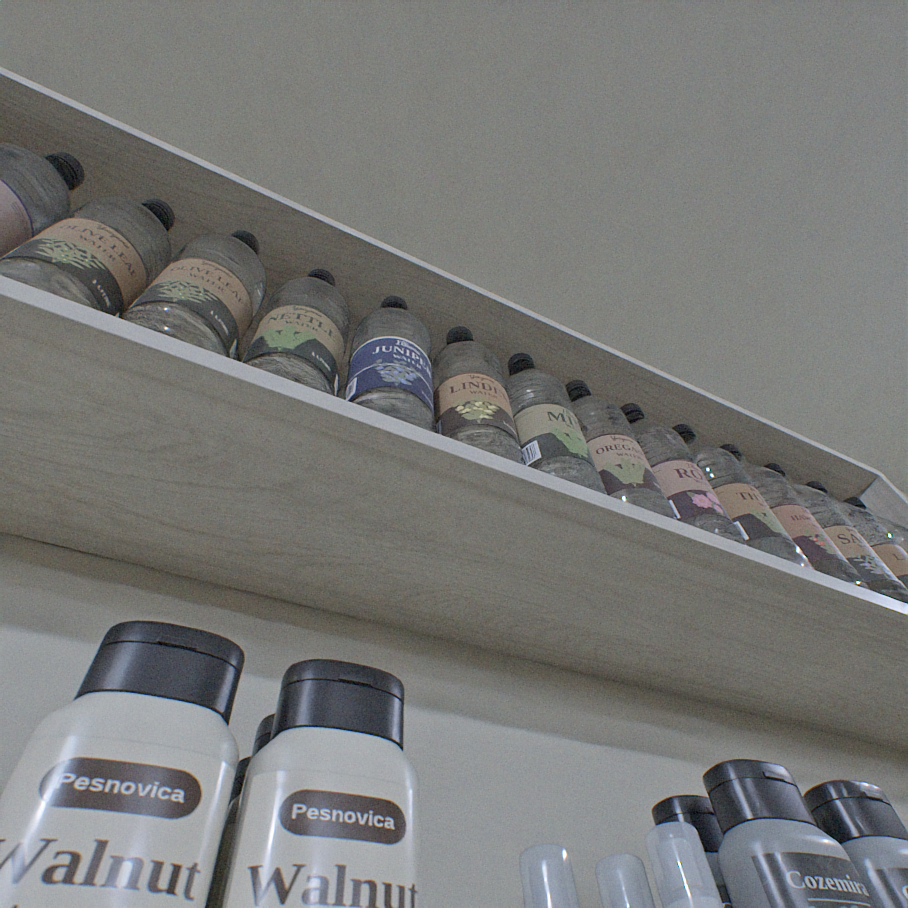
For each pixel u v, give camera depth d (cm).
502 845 42.2
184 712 21.9
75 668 38.2
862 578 64.5
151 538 43.7
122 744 20.0
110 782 19.0
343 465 40.5
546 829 44.6
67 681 37.5
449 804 42.7
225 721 23.4
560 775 48.7
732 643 56.6
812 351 142.1
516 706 51.9
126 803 18.8
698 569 49.5
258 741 28.3
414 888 21.1
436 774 43.9
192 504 41.9
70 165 54.1
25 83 54.5
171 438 38.3
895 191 119.9
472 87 104.6
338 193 114.2
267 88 103.0
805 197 119.6
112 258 43.2
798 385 148.0
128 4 94.9
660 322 135.1
